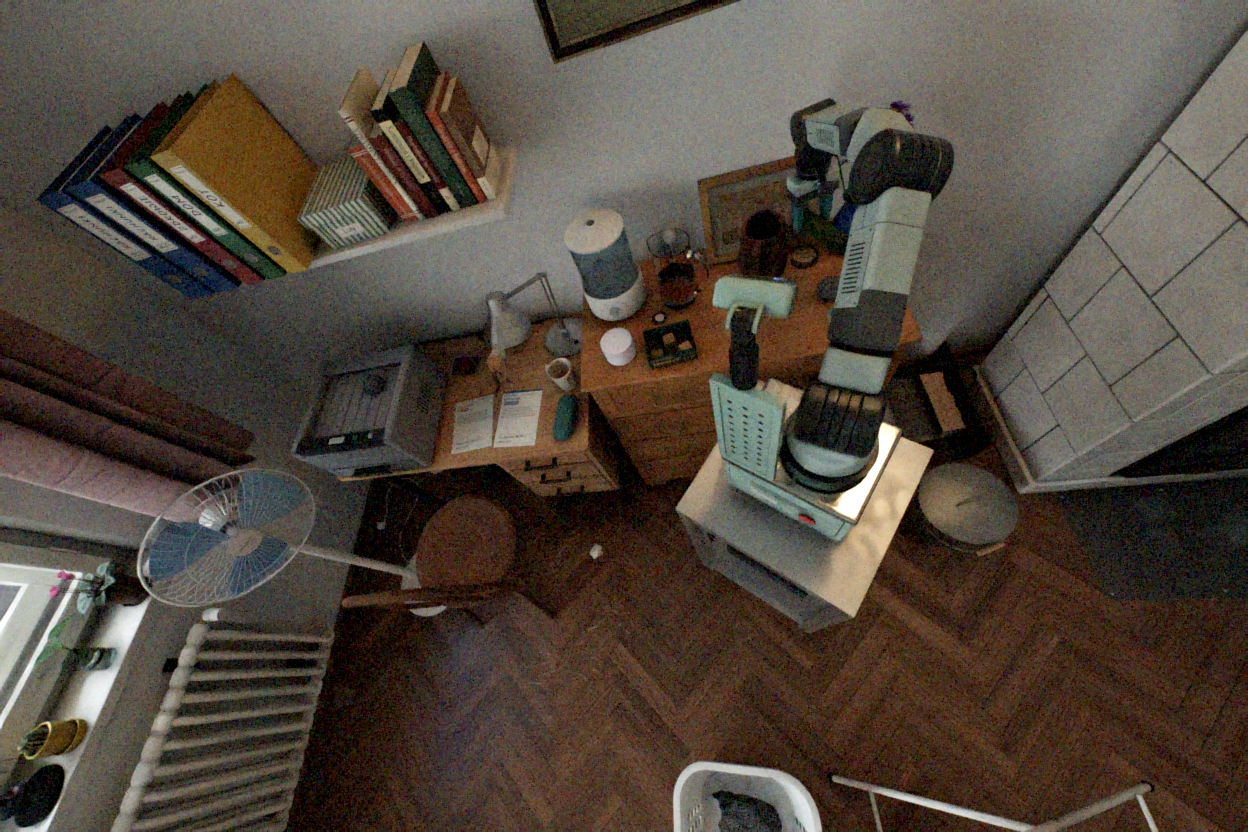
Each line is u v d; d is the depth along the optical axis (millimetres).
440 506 2085
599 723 1672
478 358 1678
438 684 1899
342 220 1059
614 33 921
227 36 940
